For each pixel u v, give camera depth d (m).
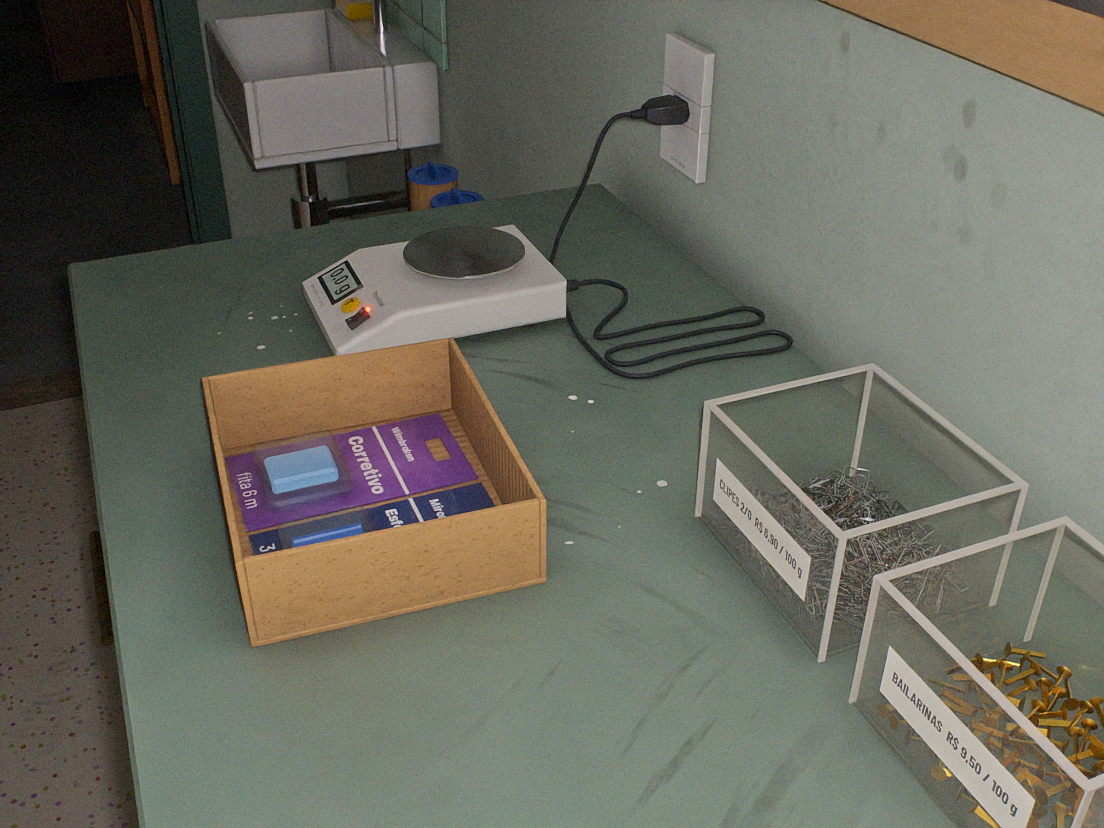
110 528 0.720
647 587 0.676
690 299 0.987
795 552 0.622
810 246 0.910
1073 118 0.638
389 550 0.629
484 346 0.917
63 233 3.326
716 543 0.710
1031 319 0.701
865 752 0.572
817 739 0.579
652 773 0.561
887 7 0.732
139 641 0.636
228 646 0.633
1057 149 0.654
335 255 1.060
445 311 0.898
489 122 1.576
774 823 0.536
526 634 0.642
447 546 0.640
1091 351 0.661
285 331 0.937
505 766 0.564
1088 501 0.687
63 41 4.203
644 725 0.587
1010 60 0.644
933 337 0.792
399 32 1.882
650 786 0.554
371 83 1.716
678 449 0.796
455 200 1.503
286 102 1.683
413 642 0.637
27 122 4.166
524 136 1.460
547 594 0.670
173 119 2.403
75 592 2.020
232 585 0.676
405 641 0.637
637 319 0.956
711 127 1.017
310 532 0.709
